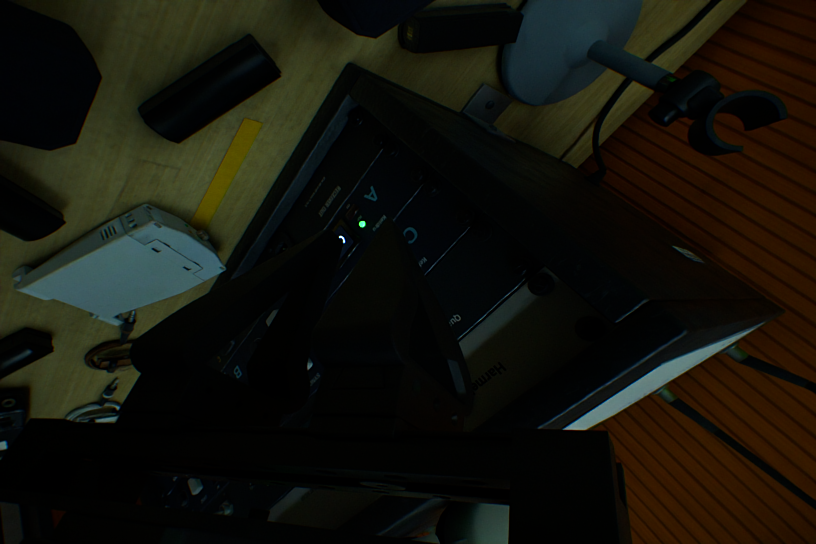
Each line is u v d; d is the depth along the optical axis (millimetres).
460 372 131
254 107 285
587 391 185
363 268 128
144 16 222
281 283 149
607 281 181
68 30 203
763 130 430
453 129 274
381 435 89
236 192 331
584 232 213
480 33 293
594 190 402
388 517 253
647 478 485
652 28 397
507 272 223
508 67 341
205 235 330
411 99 290
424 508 255
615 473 77
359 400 95
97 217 296
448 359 130
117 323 351
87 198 282
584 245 190
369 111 275
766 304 347
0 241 279
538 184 264
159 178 294
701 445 454
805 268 407
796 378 351
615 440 507
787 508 410
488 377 228
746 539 428
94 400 455
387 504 254
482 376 230
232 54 242
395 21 242
